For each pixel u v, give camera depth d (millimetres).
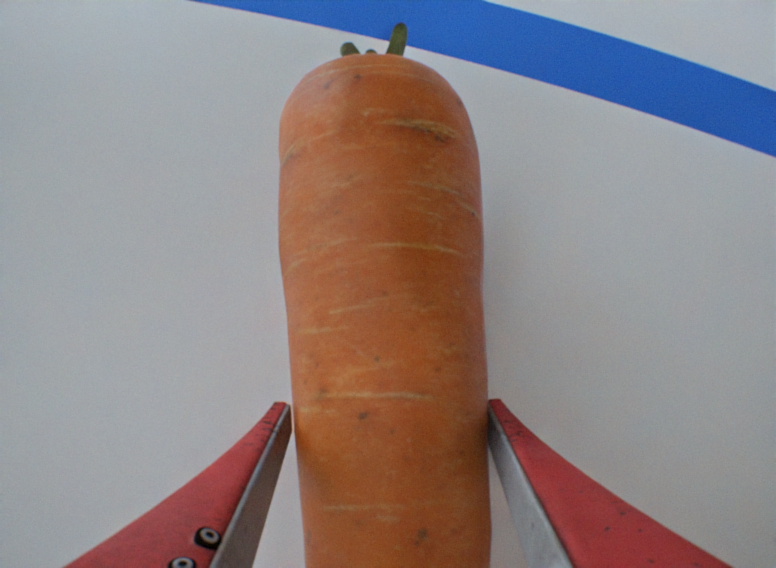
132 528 86
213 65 225
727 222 200
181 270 189
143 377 174
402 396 123
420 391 124
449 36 232
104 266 189
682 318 185
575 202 202
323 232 136
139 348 178
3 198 200
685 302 187
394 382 123
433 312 130
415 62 155
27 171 204
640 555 77
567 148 211
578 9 242
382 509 118
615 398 174
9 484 159
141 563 76
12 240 193
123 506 159
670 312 186
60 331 180
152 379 174
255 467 112
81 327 180
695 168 209
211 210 198
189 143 209
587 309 186
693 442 169
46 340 178
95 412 169
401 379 124
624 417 172
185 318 182
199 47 229
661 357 180
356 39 231
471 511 122
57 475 161
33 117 215
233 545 88
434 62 226
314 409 129
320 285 133
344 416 124
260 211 198
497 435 131
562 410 173
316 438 128
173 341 179
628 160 209
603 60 229
